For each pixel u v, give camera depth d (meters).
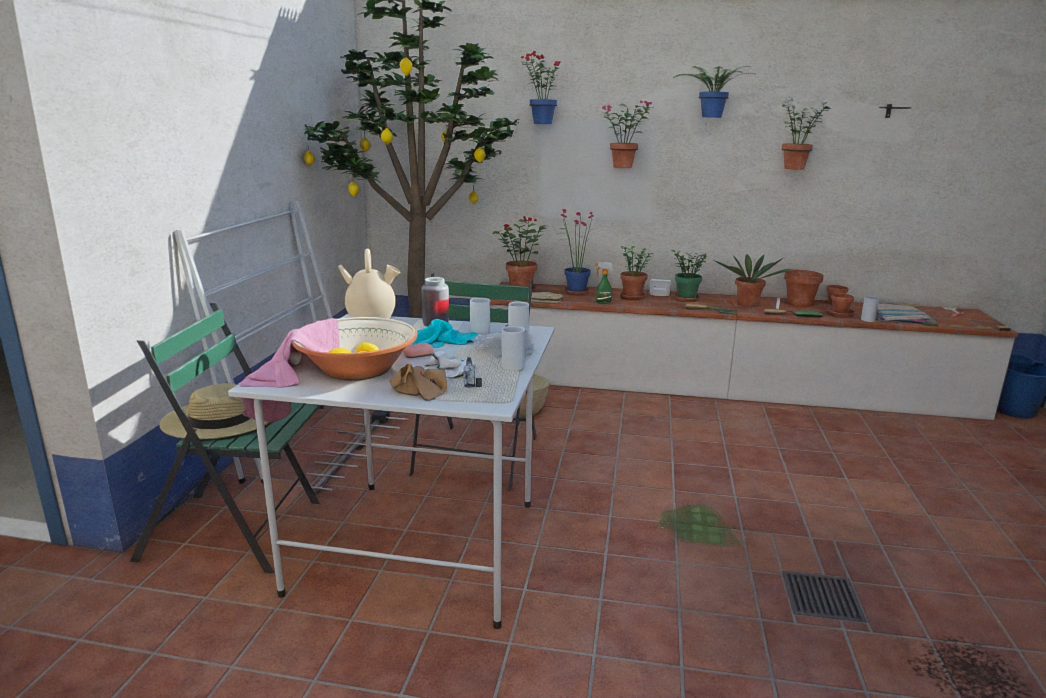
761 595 2.206
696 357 3.700
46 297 2.084
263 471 2.019
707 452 3.149
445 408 1.801
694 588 2.236
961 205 3.618
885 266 3.785
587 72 3.744
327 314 3.474
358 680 1.851
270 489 2.043
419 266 3.698
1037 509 2.709
